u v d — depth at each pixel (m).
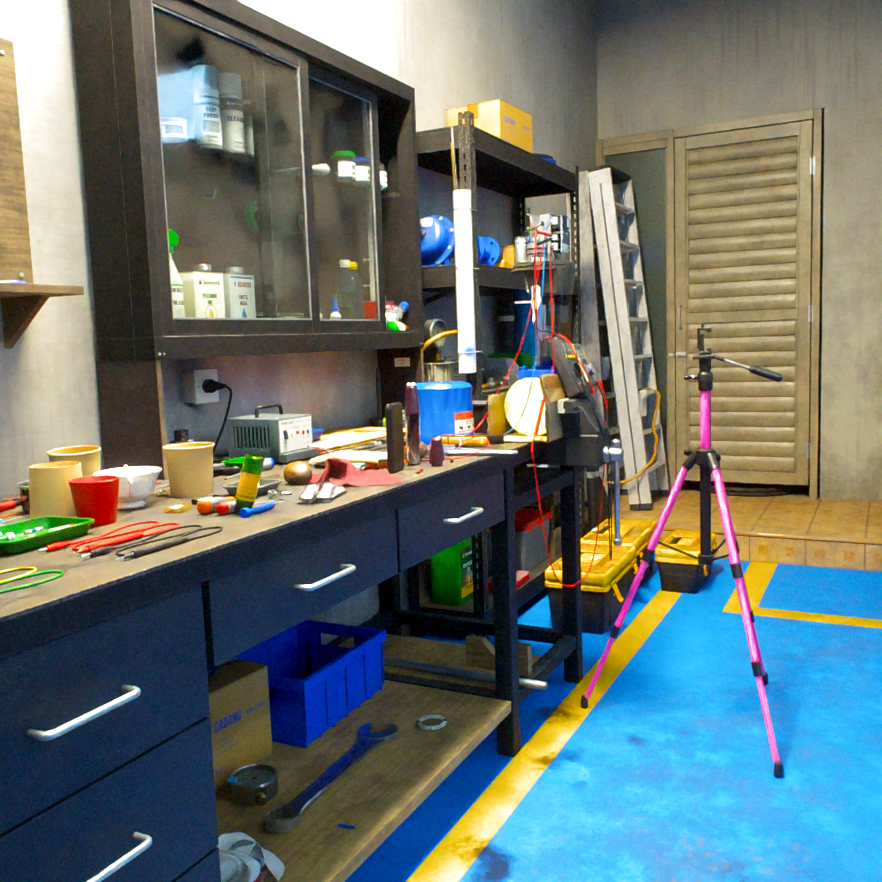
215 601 1.284
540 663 2.568
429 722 2.200
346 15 2.877
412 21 3.270
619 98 5.252
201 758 1.264
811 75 4.768
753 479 5.102
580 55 5.015
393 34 3.148
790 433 4.990
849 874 1.785
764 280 4.961
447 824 2.023
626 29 5.188
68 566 1.177
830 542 4.043
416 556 1.831
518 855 1.892
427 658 2.644
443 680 2.469
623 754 2.329
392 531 1.741
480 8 3.801
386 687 2.433
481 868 1.850
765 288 4.963
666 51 5.098
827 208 4.806
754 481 5.100
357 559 1.627
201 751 1.264
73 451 1.734
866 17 4.619
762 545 4.183
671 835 1.946
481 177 3.803
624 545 3.651
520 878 1.811
